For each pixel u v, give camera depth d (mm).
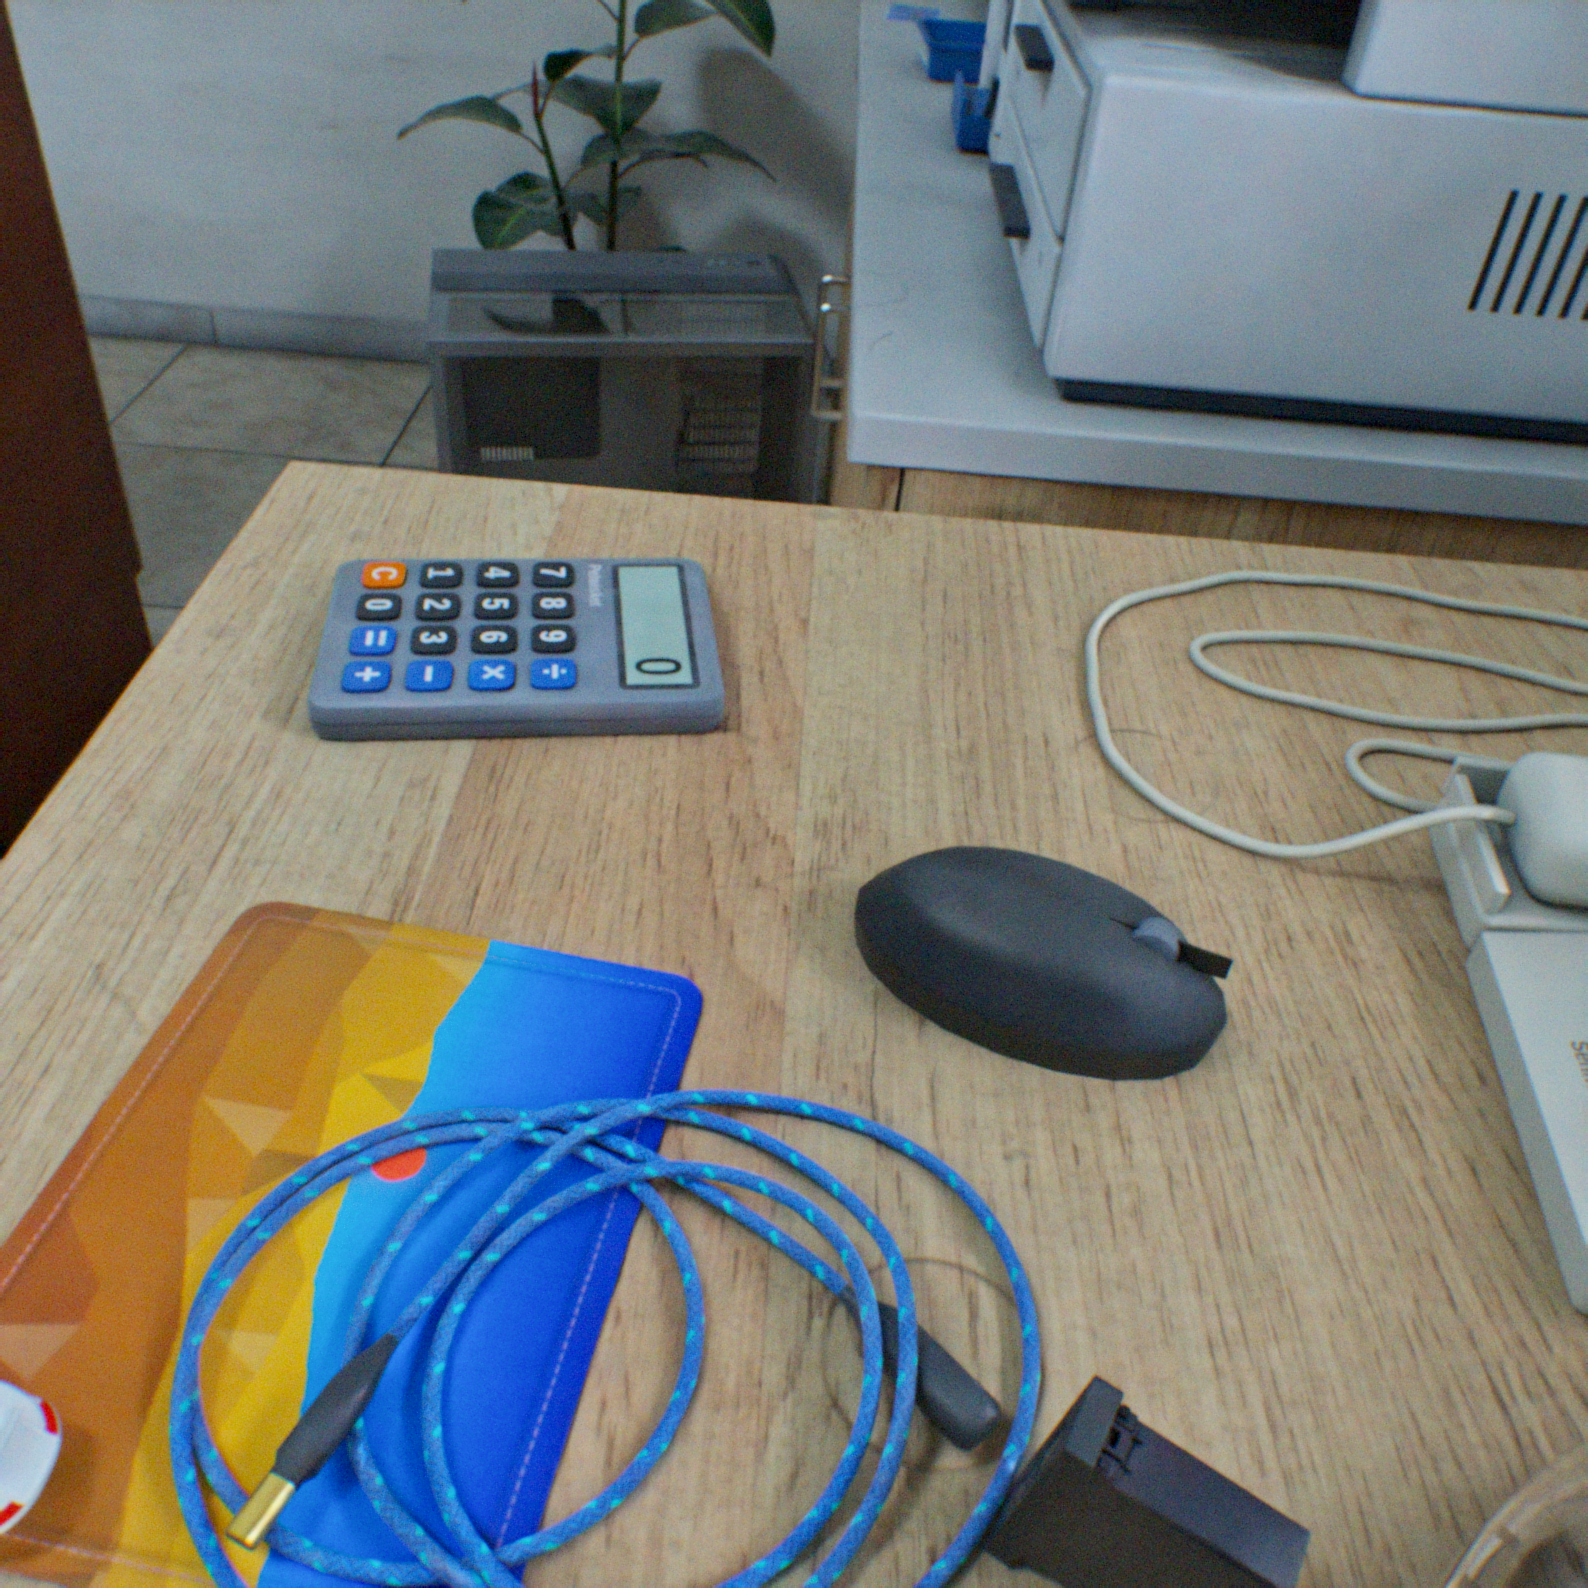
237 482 2135
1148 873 447
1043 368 819
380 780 456
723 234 2367
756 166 2077
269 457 2205
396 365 2511
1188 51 738
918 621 555
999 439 758
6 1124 344
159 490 2099
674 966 401
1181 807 467
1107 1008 369
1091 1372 314
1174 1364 317
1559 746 519
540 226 1837
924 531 613
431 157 2311
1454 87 675
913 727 499
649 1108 351
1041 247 803
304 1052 366
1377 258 725
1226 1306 329
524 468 1801
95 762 453
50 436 1498
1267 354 759
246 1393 295
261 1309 310
